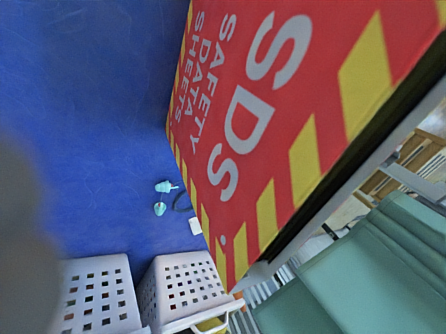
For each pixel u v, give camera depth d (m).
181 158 0.278
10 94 0.259
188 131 0.257
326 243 2.903
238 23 0.160
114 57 0.278
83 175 0.372
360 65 0.079
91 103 0.302
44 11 0.225
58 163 0.339
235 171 0.156
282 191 0.113
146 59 0.295
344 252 1.217
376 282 1.095
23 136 0.294
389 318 1.004
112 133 0.344
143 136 0.371
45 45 0.243
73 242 0.470
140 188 0.448
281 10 0.119
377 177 2.054
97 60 0.272
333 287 1.092
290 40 0.111
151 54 0.293
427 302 0.962
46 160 0.328
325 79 0.092
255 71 0.138
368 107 0.076
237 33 0.161
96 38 0.258
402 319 0.984
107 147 0.356
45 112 0.286
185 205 0.552
